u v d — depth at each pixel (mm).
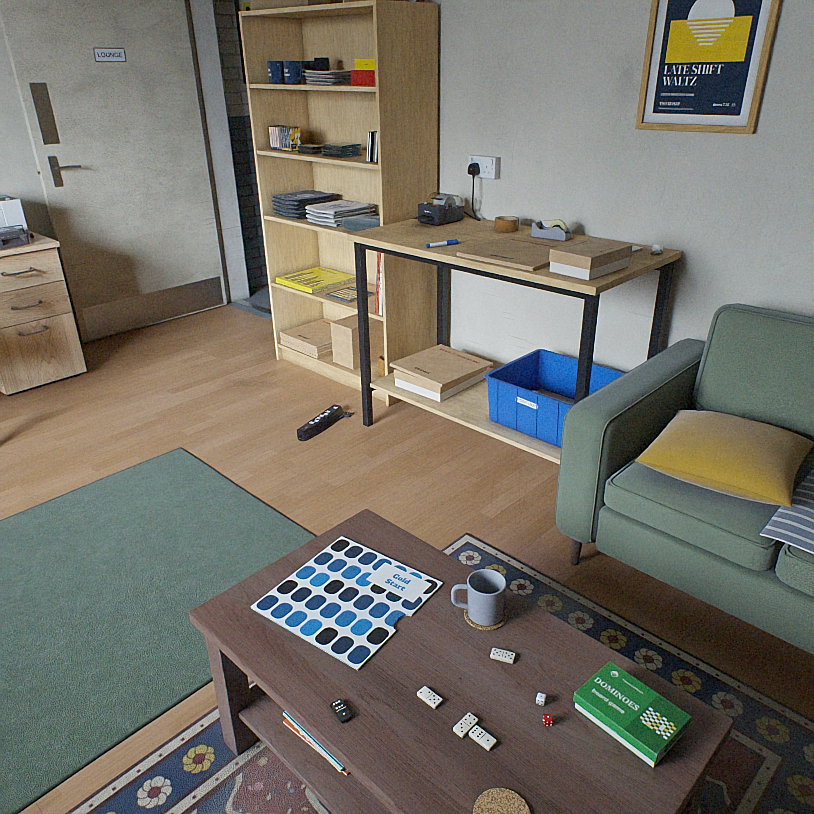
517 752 1249
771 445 1974
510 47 2782
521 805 1157
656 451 2018
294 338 3861
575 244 2350
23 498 2778
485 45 2856
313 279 3771
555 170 2818
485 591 1569
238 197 4992
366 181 3547
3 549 2481
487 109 2946
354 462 2982
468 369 3079
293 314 4001
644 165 2563
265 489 2805
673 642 2047
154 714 1843
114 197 4161
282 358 4038
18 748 1765
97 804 1629
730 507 1916
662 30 2364
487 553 2412
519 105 2836
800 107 2175
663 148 2496
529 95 2791
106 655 2029
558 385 2979
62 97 3814
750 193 2348
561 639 1486
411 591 1618
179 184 4426
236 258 4926
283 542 2485
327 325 4039
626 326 2825
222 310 4843
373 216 3409
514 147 2915
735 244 2433
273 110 3527
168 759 1726
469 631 1510
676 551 2000
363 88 2886
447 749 1255
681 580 2021
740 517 1874
